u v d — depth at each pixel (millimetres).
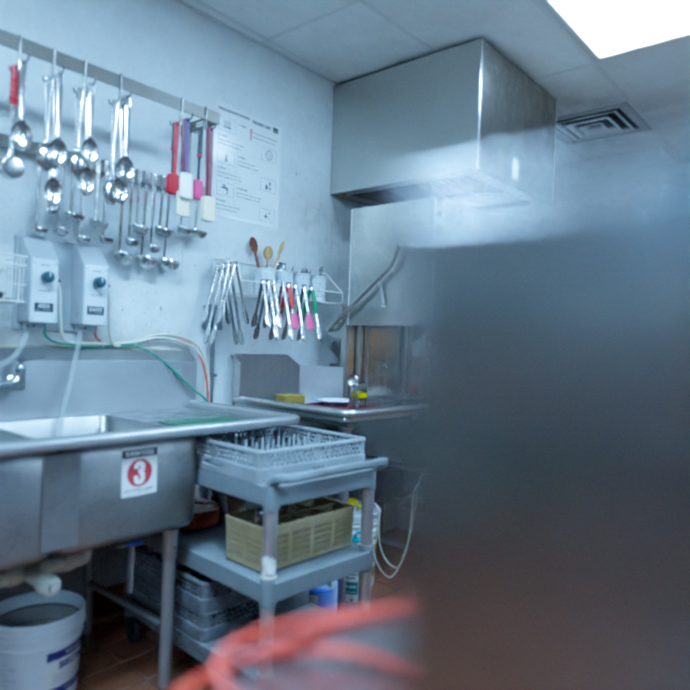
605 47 3115
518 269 120
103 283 2419
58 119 2101
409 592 136
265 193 3257
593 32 2974
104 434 1786
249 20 2972
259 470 1891
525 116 3407
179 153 2854
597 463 110
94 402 2500
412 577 135
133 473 1895
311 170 3521
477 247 126
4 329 2301
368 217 3365
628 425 107
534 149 3508
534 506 118
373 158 3434
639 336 105
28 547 1665
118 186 2317
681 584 101
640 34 2979
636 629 106
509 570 121
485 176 3154
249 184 3172
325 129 3601
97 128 2553
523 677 118
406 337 137
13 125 2006
